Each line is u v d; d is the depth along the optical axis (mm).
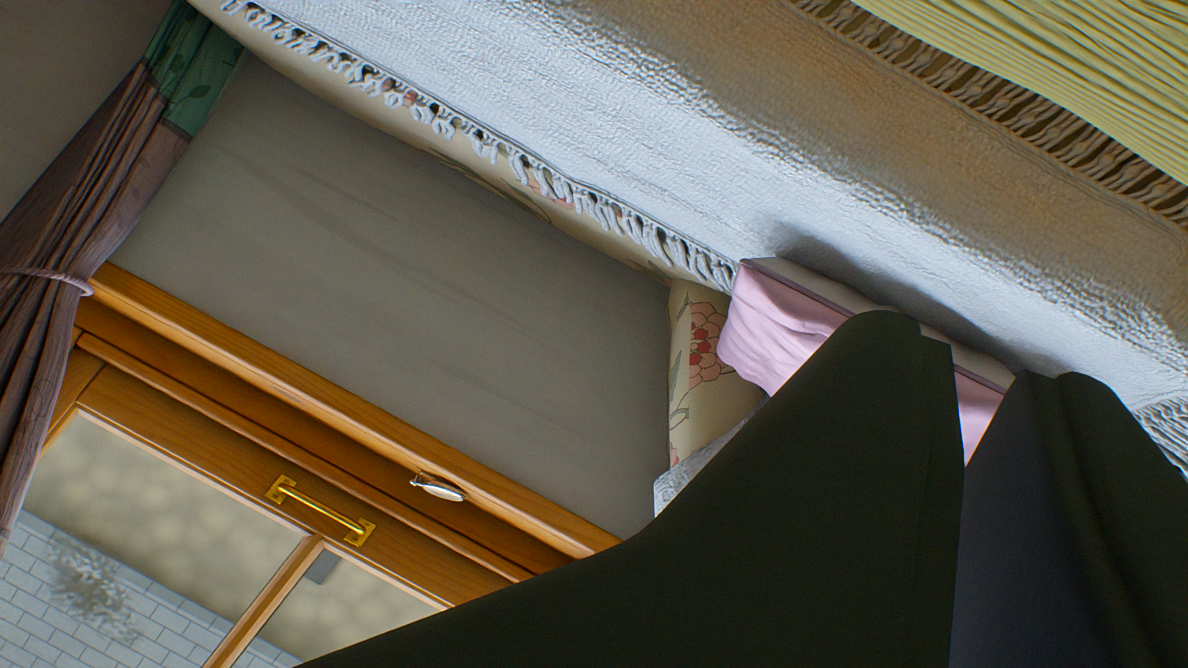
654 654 52
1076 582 68
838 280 2437
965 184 2181
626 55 2194
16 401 2679
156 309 2794
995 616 73
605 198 2574
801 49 2184
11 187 2832
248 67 2888
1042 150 2188
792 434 69
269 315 2836
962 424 2395
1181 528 72
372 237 2866
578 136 2445
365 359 2839
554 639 51
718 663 53
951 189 2180
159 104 2758
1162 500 74
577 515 2808
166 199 2849
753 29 2183
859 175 2187
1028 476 77
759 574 58
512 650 50
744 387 2709
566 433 2848
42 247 2710
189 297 2830
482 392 2846
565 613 53
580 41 2204
